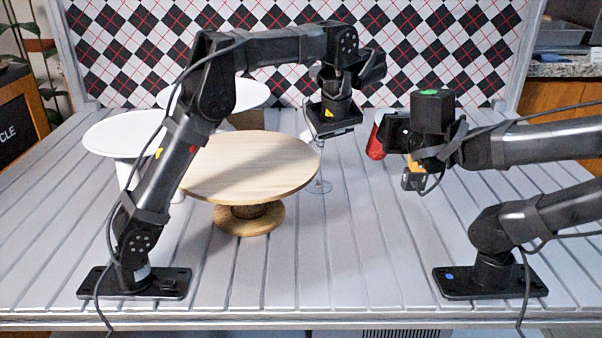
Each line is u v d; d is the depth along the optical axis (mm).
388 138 794
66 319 732
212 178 803
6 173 1100
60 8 1326
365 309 712
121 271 695
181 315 714
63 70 1401
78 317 729
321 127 819
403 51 1417
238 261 806
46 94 1830
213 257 816
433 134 690
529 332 1319
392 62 1435
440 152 678
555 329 1615
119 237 661
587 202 571
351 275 773
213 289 743
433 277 767
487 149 640
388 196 1006
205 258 831
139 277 712
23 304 712
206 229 893
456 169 1121
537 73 1556
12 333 1306
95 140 939
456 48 1413
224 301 719
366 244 850
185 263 801
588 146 545
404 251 832
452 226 903
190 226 902
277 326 745
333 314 716
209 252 829
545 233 623
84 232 884
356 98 1499
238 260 808
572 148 558
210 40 654
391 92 1489
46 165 1138
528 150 596
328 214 941
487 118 1431
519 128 616
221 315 715
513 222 648
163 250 834
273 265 796
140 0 1330
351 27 718
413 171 769
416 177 773
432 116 672
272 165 849
